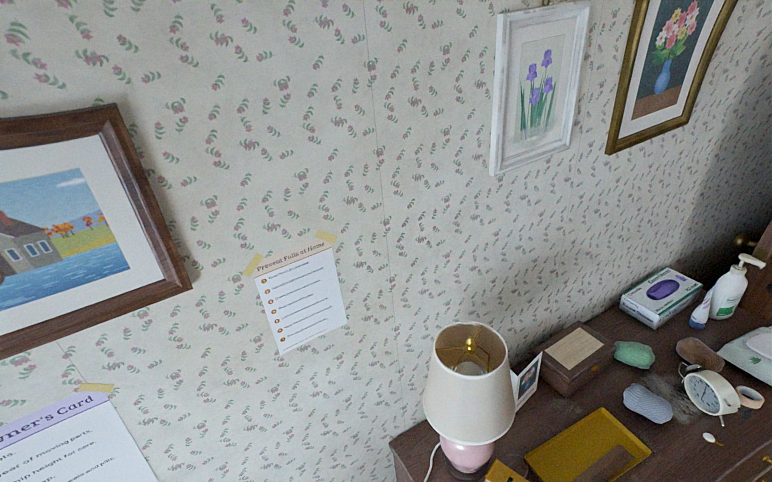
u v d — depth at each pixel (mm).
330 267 797
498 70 784
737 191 1615
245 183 647
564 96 907
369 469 1170
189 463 833
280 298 771
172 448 796
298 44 599
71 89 496
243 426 863
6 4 454
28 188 511
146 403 726
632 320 1430
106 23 486
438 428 903
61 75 487
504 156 895
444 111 775
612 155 1105
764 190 1729
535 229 1076
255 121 614
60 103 497
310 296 803
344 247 795
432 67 723
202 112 574
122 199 564
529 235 1074
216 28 540
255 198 665
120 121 517
